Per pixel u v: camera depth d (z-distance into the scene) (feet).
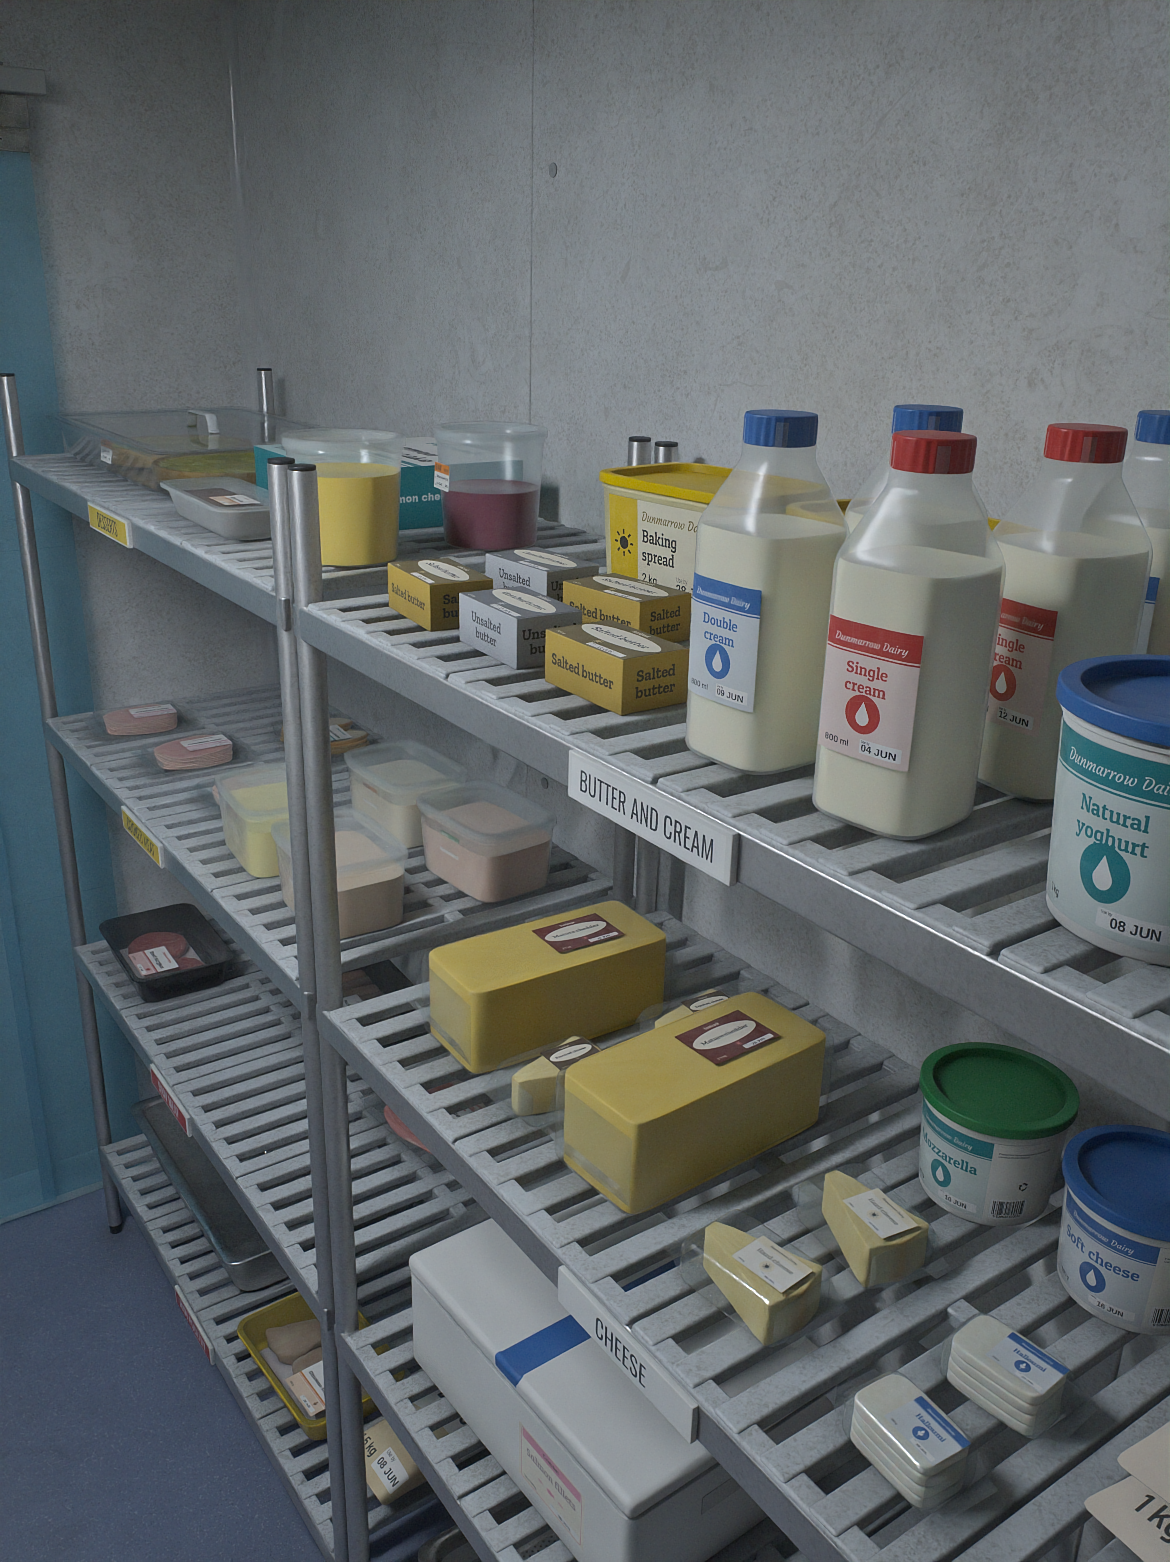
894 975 4.546
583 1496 4.092
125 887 8.679
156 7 7.201
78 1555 6.569
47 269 7.290
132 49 7.197
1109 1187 3.292
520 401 5.772
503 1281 4.721
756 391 4.559
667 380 4.936
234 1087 6.614
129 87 7.246
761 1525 4.371
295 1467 6.232
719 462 4.784
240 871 5.681
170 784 6.520
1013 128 3.562
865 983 4.672
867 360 4.129
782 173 4.272
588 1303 3.362
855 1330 3.251
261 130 7.393
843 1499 2.801
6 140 6.839
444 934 5.138
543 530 5.370
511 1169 3.800
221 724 7.439
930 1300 3.353
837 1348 3.195
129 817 6.212
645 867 5.304
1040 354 3.625
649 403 5.048
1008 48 3.530
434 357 6.305
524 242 5.521
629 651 3.122
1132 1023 1.892
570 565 4.014
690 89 4.545
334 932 4.520
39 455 6.922
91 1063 8.254
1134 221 3.334
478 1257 4.833
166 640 8.325
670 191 4.726
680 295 4.787
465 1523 4.418
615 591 3.703
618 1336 3.265
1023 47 3.493
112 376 7.656
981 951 2.096
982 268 3.724
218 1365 6.918
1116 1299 3.249
